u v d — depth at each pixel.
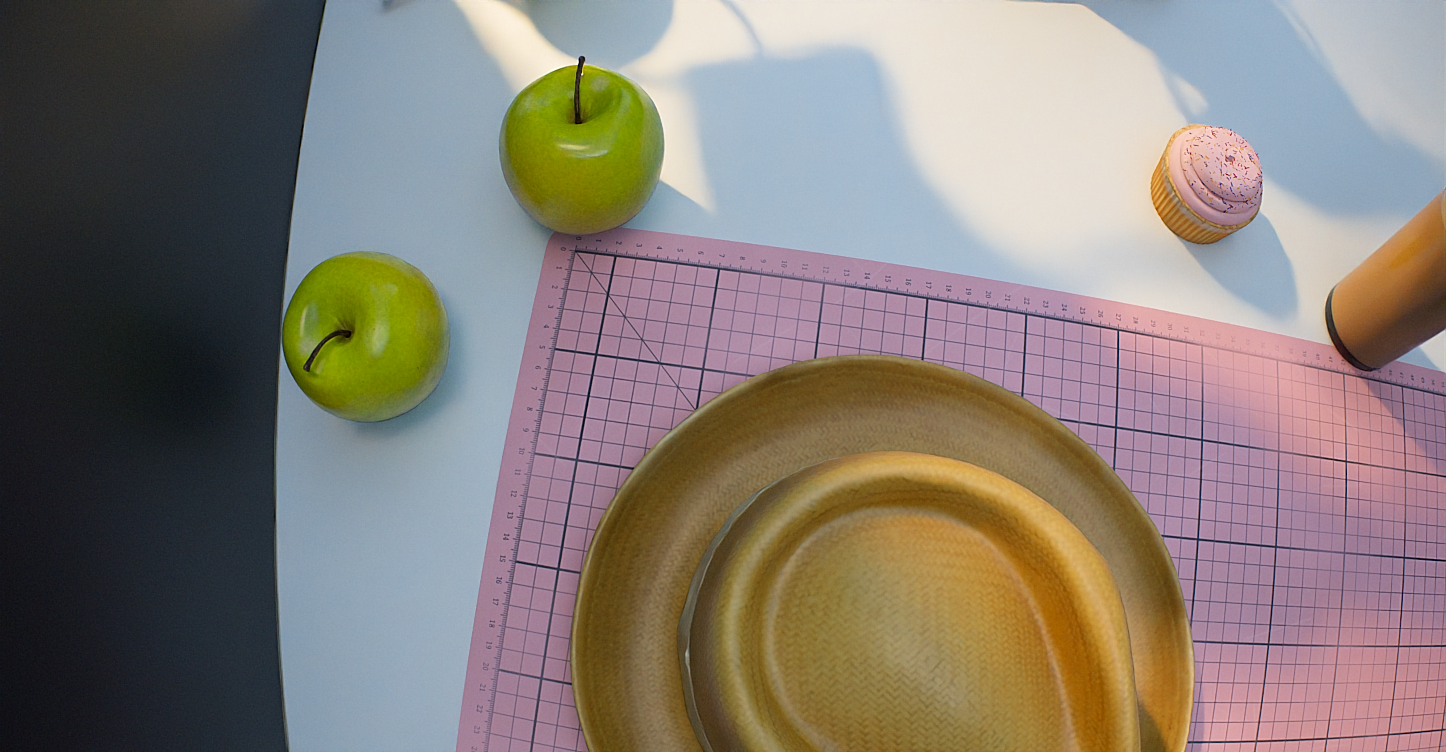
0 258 0.213
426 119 0.464
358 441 0.419
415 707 0.387
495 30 0.478
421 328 0.365
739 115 0.461
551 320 0.431
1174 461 0.411
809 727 0.293
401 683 0.390
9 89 0.210
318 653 0.393
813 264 0.437
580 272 0.437
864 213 0.446
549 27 0.478
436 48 0.476
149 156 0.306
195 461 0.338
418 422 0.421
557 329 0.430
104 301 0.276
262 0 0.402
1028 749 0.286
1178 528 0.403
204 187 0.354
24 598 0.213
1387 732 0.370
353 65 0.475
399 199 0.451
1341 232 0.446
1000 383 0.422
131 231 0.294
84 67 0.253
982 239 0.443
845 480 0.305
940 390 0.411
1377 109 0.470
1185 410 0.417
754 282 0.435
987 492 0.298
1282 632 0.388
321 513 0.410
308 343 0.354
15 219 0.220
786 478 0.362
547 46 0.474
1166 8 0.484
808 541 0.312
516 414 0.420
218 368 0.365
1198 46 0.477
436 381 0.389
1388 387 0.419
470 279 0.439
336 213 0.450
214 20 0.353
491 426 0.421
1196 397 0.419
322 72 0.474
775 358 0.425
